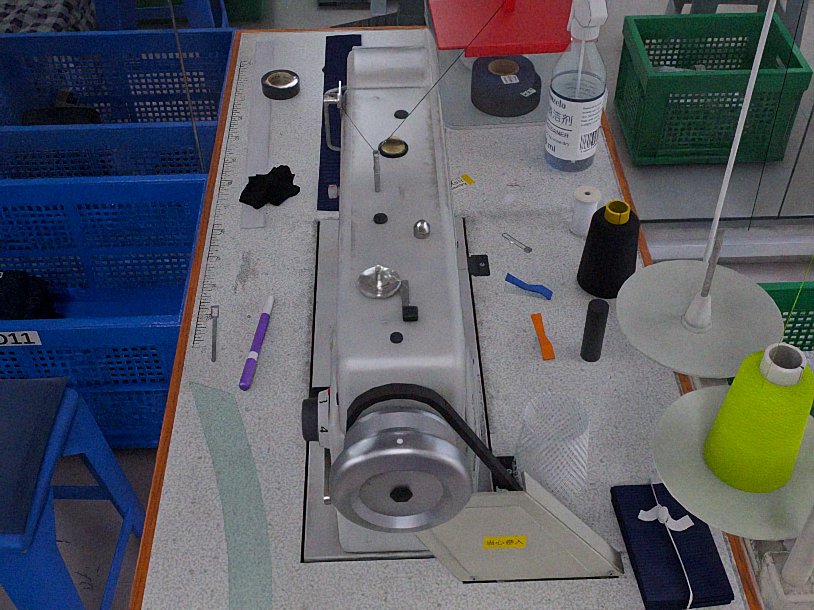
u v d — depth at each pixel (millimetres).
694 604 847
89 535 1791
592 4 1137
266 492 943
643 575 853
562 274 1160
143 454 1921
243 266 1174
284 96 1426
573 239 1205
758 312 824
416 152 903
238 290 1145
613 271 1092
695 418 745
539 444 891
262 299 1134
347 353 738
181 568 885
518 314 1113
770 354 649
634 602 857
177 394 1032
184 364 1062
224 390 1035
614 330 1093
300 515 924
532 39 1284
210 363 1063
